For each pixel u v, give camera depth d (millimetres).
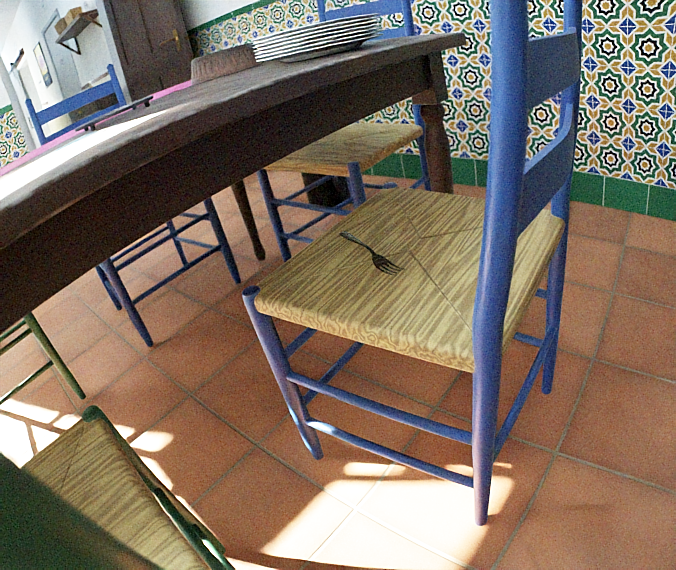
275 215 1445
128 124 504
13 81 5731
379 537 707
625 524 574
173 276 1398
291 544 725
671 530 540
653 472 633
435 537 680
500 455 795
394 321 536
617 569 520
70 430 471
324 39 668
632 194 1403
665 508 571
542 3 1230
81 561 104
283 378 746
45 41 4034
